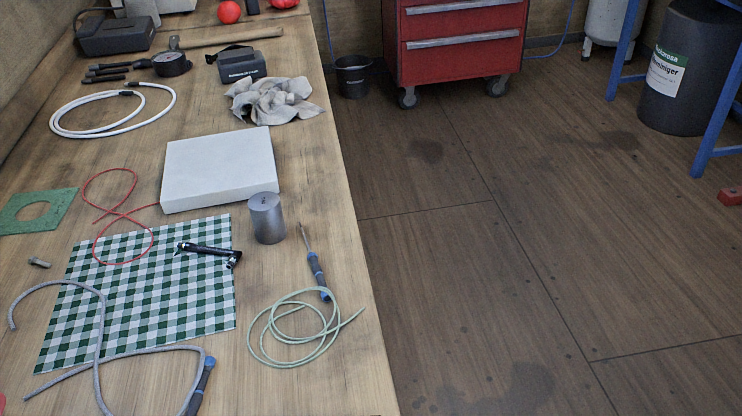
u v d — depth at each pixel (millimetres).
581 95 2952
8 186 998
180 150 1006
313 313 713
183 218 891
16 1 1268
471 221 2172
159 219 892
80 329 714
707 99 2426
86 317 730
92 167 1033
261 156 972
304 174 971
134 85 1305
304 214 880
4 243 867
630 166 2404
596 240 2042
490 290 1875
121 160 1047
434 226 2161
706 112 2470
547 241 2053
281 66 1357
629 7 2568
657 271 1899
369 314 706
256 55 1301
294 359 657
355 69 2919
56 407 624
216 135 1042
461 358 1663
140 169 1017
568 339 1695
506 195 2292
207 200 903
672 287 1837
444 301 1848
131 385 642
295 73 1319
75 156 1069
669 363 1606
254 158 969
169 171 951
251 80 1239
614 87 2824
